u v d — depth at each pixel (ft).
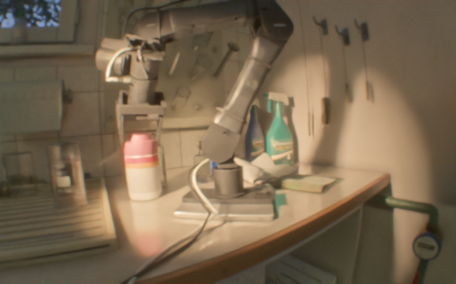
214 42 3.086
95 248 0.814
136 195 1.560
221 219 1.218
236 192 1.410
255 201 1.349
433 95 1.473
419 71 1.550
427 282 1.464
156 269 0.751
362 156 2.125
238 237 1.010
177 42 2.780
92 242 0.808
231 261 0.846
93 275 0.668
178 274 0.728
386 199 1.736
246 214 1.204
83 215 1.128
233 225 1.147
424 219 1.566
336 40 2.234
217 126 1.374
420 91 1.568
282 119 2.644
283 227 1.081
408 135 1.701
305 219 1.153
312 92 2.609
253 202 1.351
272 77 3.162
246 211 1.248
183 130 2.932
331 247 2.047
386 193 1.904
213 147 1.379
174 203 1.521
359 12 1.939
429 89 1.497
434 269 1.429
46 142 2.005
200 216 1.239
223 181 1.399
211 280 0.795
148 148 1.578
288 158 2.659
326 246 2.100
